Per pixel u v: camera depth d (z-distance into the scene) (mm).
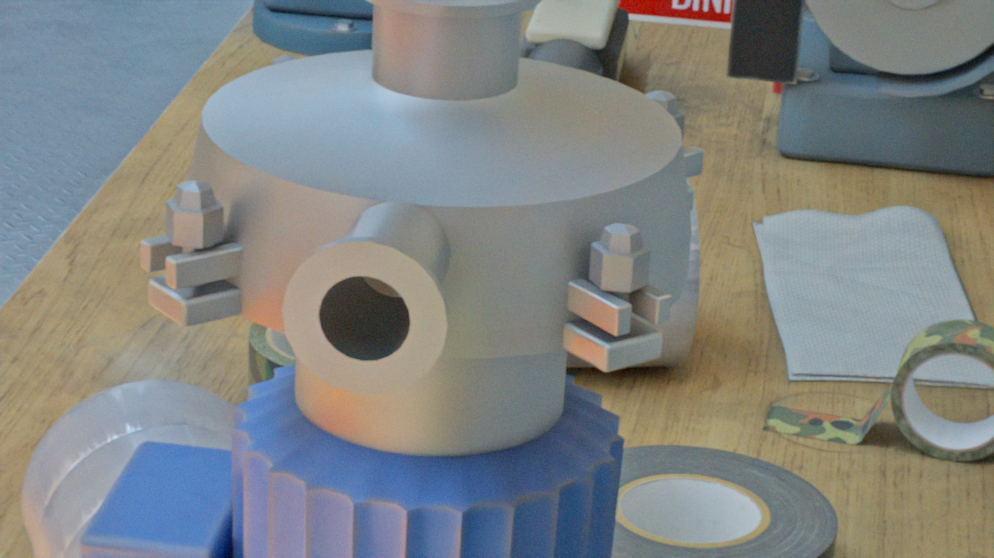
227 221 874
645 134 905
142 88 4661
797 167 1902
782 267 1707
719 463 1352
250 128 888
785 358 1587
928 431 1476
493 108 889
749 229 1782
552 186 855
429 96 885
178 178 1814
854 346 1596
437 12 867
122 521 960
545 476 914
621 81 2064
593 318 848
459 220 840
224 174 875
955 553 1367
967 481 1446
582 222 855
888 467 1457
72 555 1136
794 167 1902
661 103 968
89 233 1713
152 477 994
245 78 944
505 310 850
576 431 940
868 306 1655
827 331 1615
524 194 849
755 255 1739
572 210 852
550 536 916
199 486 989
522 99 900
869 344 1600
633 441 1470
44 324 1575
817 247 1744
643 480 1329
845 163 1915
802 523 1295
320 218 848
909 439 1470
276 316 864
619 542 1267
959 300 1676
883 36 1795
